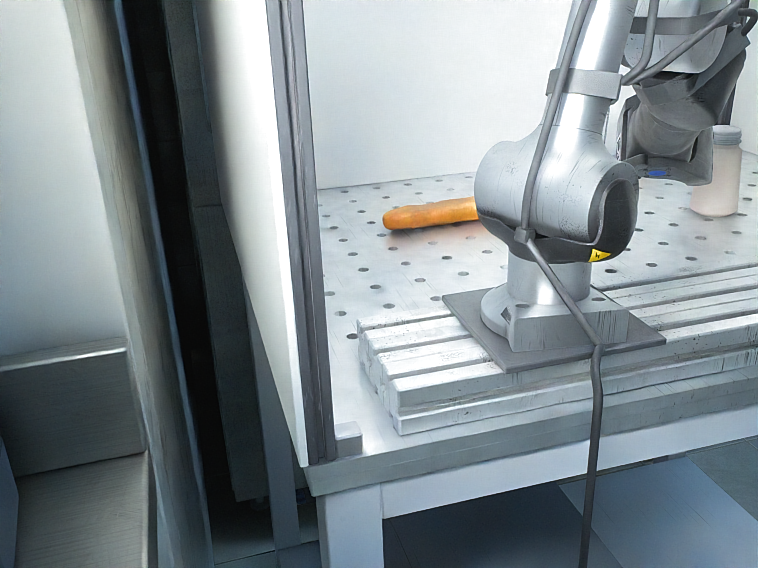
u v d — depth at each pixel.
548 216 0.533
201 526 1.193
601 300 0.574
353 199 1.068
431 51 1.085
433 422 0.539
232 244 1.355
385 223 0.924
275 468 1.227
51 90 0.420
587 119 0.531
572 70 0.527
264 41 0.395
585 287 0.570
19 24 0.403
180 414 1.042
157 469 0.543
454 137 1.146
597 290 0.644
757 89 1.184
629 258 0.827
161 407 0.682
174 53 1.205
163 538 0.557
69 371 0.455
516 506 1.209
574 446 0.584
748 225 0.908
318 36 1.033
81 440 0.474
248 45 0.441
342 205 1.044
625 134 0.819
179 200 2.265
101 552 0.410
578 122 0.531
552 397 0.561
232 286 1.387
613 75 0.520
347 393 0.593
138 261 0.669
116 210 0.528
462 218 0.942
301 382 0.483
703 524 1.310
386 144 1.120
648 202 1.004
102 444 0.480
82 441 0.475
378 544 0.567
